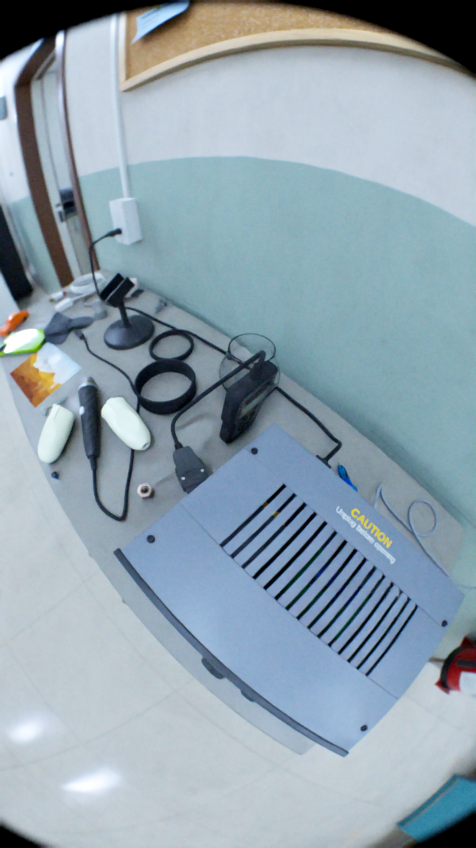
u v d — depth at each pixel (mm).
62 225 1113
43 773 358
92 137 327
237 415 323
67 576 983
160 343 524
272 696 170
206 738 645
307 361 445
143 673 797
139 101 197
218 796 443
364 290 282
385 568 228
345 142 147
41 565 994
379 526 251
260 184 262
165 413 430
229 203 319
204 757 586
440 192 127
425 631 188
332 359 400
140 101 197
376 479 379
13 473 1220
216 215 353
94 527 339
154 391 458
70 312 608
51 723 584
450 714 542
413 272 217
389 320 283
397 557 233
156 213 437
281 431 308
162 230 467
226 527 253
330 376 427
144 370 446
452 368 250
